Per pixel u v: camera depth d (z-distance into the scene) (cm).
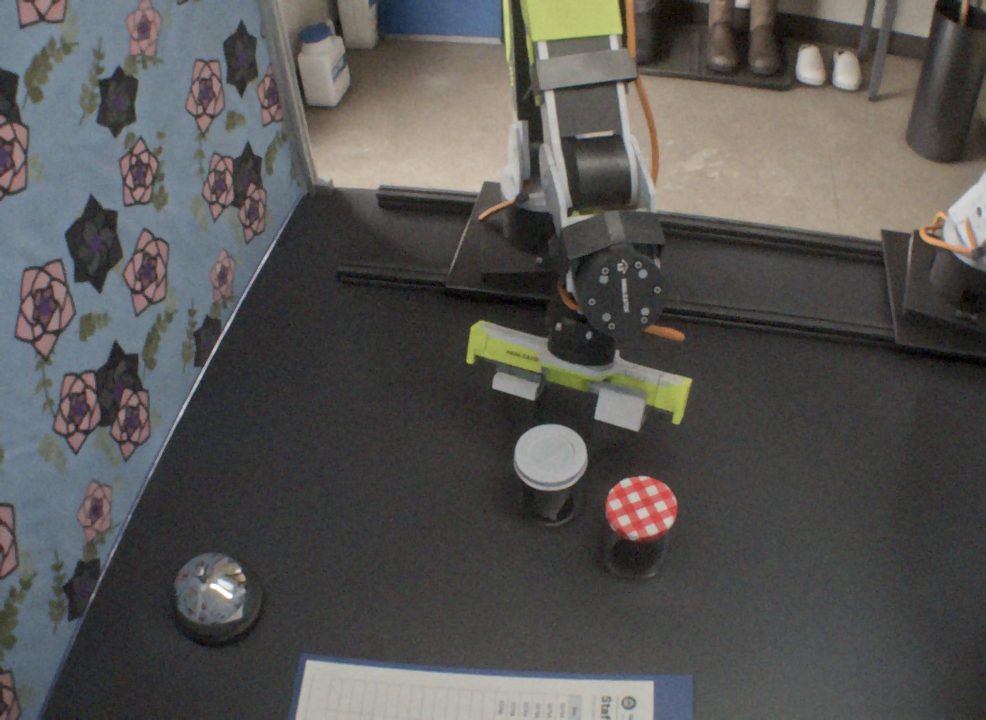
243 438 84.8
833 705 62.8
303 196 110.1
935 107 229.2
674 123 257.5
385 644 69.7
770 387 85.0
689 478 78.7
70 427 68.6
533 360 73.2
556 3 62.0
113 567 75.3
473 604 71.8
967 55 211.8
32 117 58.1
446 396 86.9
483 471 80.7
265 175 99.5
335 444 83.7
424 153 253.5
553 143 64.1
